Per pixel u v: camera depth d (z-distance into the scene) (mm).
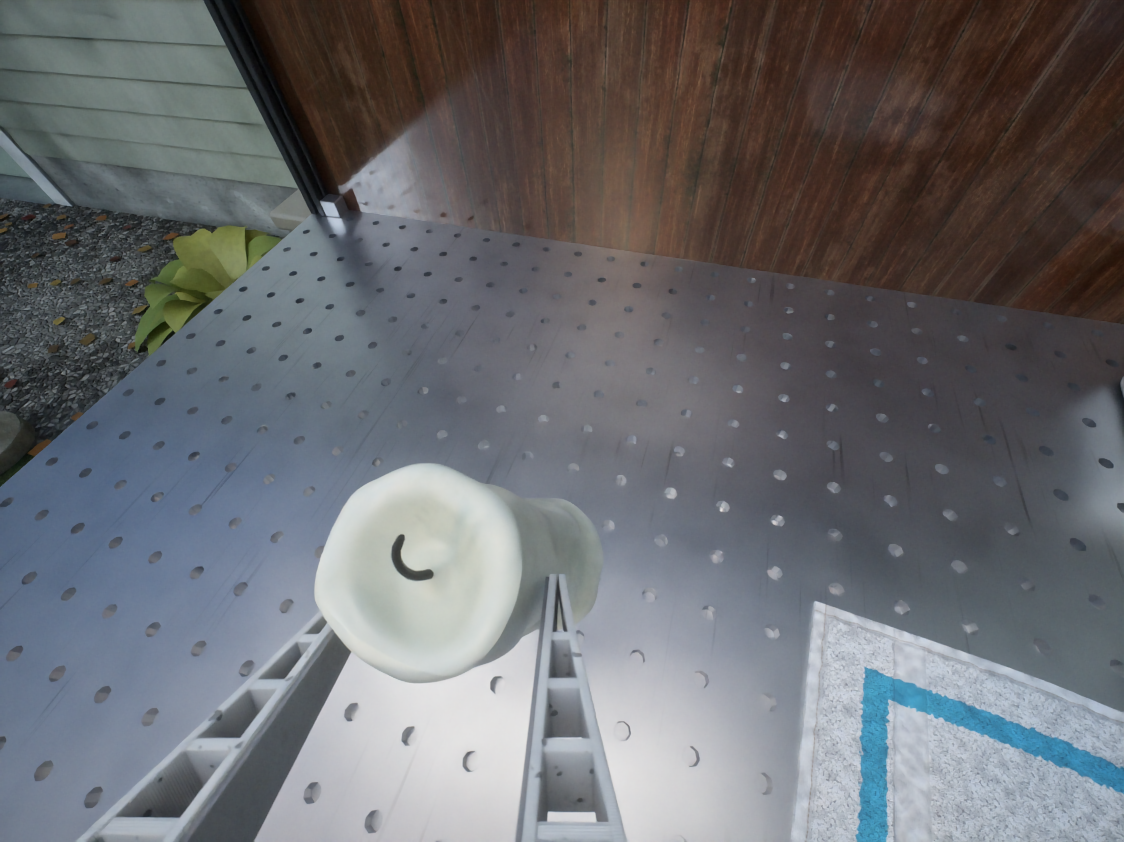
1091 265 534
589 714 78
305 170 740
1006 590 395
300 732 88
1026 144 468
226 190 1965
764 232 619
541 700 81
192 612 412
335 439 518
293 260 726
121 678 383
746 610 394
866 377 539
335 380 571
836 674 360
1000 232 536
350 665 381
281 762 82
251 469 499
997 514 435
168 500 480
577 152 611
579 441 503
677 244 671
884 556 416
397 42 573
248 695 87
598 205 661
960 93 454
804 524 437
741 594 402
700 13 466
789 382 540
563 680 85
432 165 692
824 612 387
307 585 422
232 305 666
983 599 392
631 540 435
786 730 344
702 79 508
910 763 326
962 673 357
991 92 447
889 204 548
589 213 675
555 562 129
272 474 495
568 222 697
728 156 560
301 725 88
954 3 409
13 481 502
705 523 442
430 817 322
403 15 548
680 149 570
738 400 527
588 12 493
